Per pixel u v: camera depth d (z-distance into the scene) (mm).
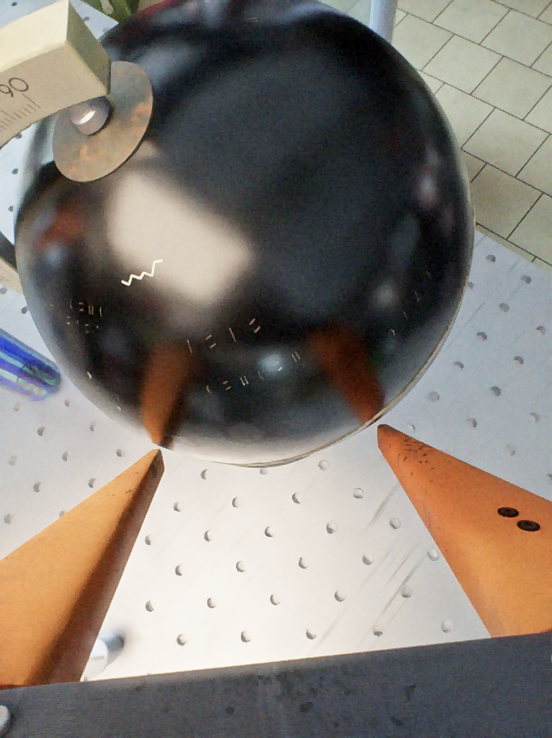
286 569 549
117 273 110
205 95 103
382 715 61
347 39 116
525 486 549
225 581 552
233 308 108
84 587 106
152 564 567
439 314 132
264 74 105
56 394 648
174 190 103
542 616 82
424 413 587
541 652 67
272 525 566
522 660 66
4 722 65
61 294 121
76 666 95
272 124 103
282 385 119
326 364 118
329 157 105
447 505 120
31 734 63
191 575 558
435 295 127
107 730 63
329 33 114
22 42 88
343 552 548
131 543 137
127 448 614
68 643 93
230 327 110
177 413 128
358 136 107
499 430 571
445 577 529
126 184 105
